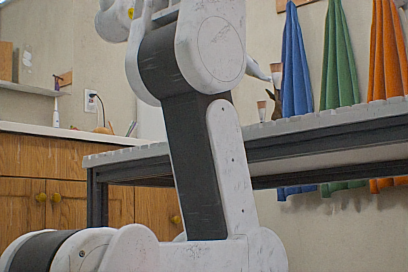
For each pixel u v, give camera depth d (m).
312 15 2.940
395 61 2.537
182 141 1.185
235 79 1.155
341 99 2.663
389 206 2.571
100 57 3.068
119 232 0.883
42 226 2.106
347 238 2.693
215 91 1.138
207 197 1.161
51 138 2.179
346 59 2.699
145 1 1.226
